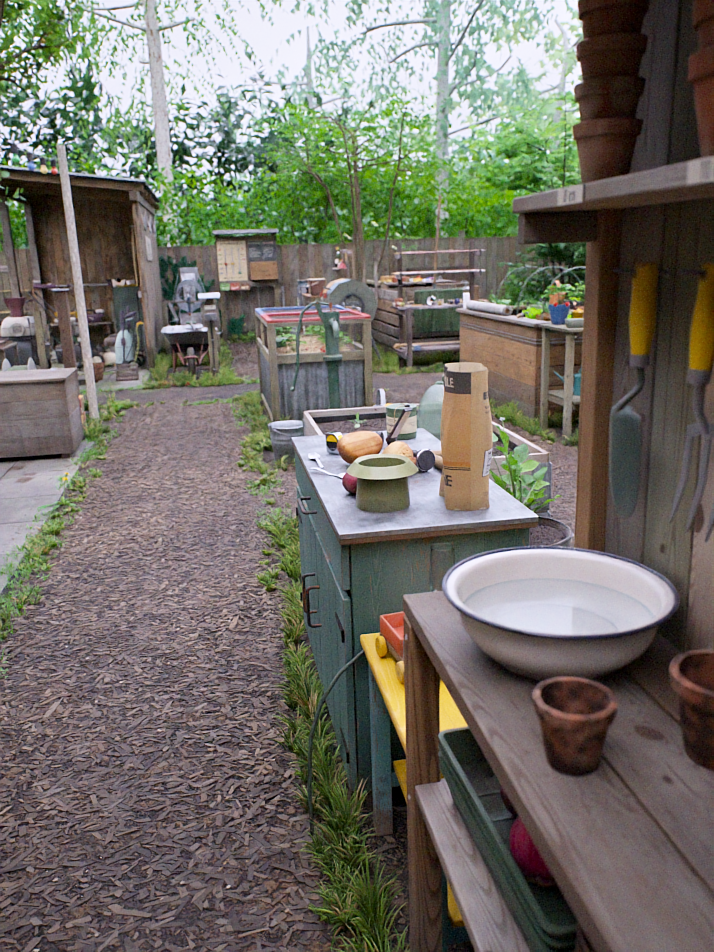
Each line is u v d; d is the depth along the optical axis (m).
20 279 13.072
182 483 5.059
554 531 2.793
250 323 13.889
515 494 2.719
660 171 0.737
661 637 1.062
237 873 1.838
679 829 0.715
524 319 6.462
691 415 0.955
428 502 2.006
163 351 11.485
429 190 14.608
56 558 3.845
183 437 6.400
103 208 12.851
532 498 2.637
